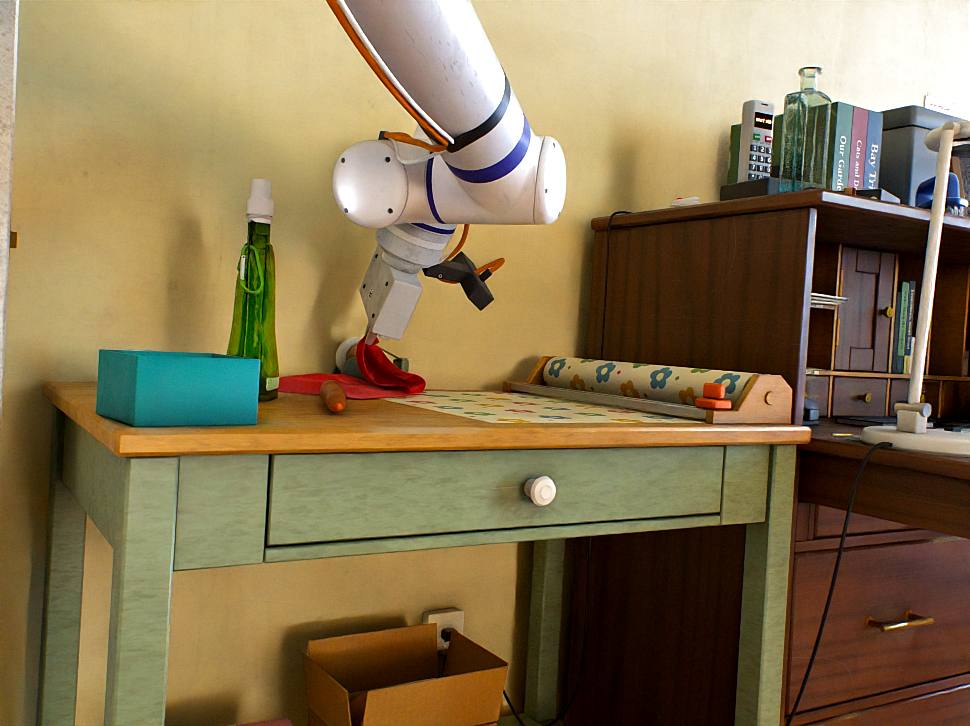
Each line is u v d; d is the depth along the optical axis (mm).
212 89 1321
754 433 1113
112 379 803
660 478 1062
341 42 1420
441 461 907
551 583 1575
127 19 1257
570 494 994
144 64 1271
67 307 1235
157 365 763
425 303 1520
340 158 1027
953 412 1852
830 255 1660
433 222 1073
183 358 776
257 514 812
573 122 1661
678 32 1782
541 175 981
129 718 756
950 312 1885
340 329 1443
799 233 1261
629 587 1534
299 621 1432
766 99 1919
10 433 1207
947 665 1472
